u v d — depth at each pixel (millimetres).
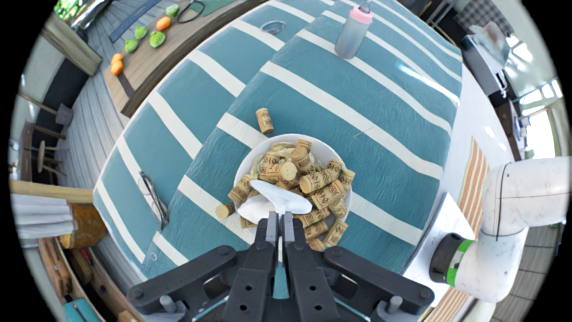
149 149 332
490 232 157
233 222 321
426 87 401
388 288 51
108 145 855
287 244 89
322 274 58
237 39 387
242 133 347
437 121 367
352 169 349
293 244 85
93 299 426
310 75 376
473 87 450
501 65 353
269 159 277
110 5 1242
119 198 306
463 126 402
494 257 126
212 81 364
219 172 333
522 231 83
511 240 100
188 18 530
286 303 50
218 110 354
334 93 373
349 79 382
